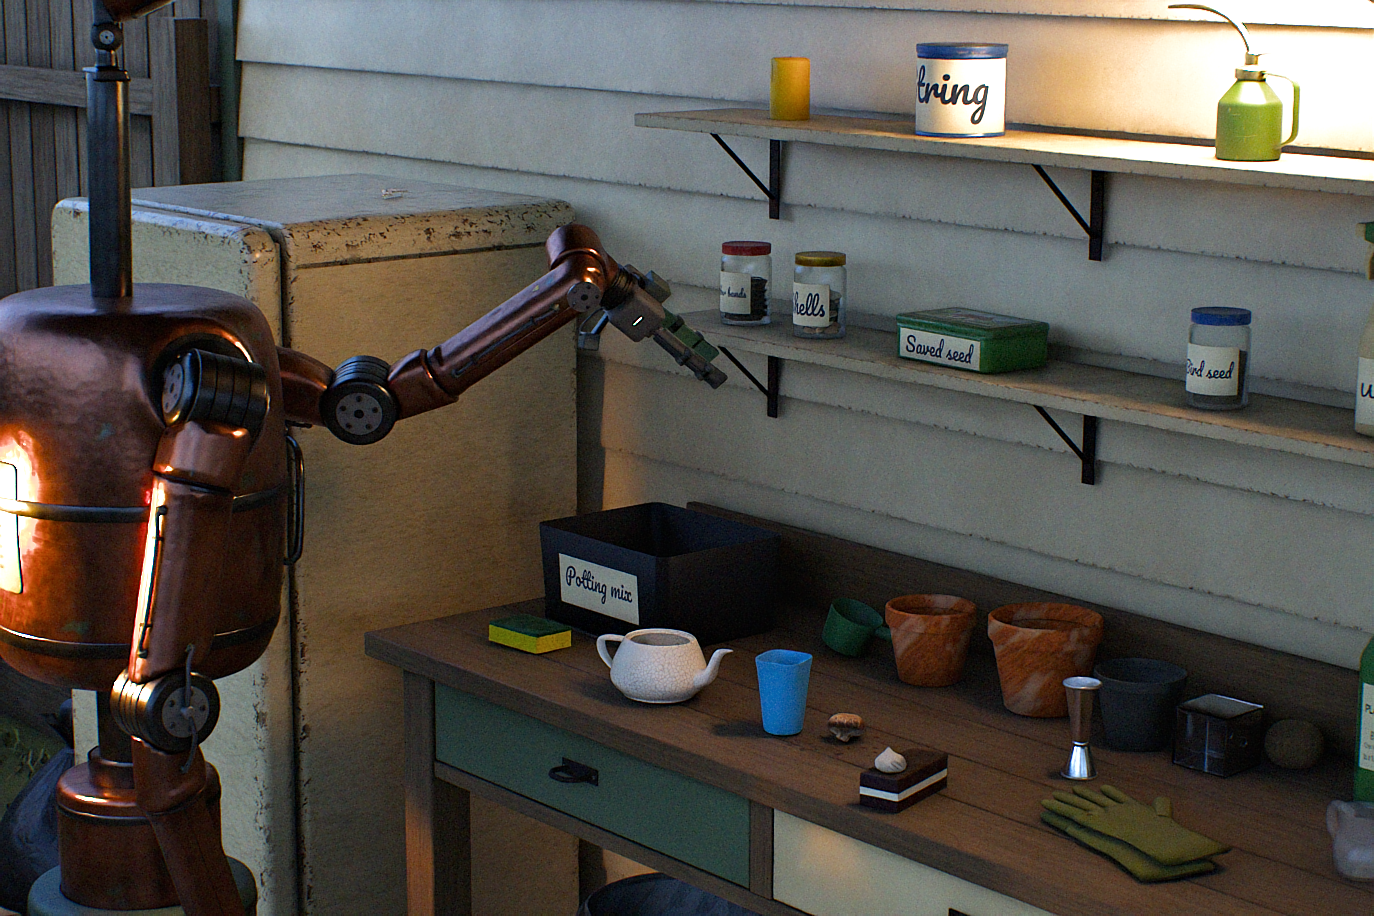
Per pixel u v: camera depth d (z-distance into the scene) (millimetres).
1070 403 3340
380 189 4487
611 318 3644
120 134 3291
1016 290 3684
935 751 3197
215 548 3158
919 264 3825
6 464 3233
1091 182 3540
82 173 5761
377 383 3587
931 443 3857
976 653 3777
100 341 3184
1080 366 3573
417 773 3886
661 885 3997
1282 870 2918
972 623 3599
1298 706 3360
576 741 3586
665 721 3451
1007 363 3516
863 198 3887
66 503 3200
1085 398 3334
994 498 3766
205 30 5188
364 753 4207
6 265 6097
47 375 3191
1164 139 3461
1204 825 3062
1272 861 2946
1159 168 3184
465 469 4251
